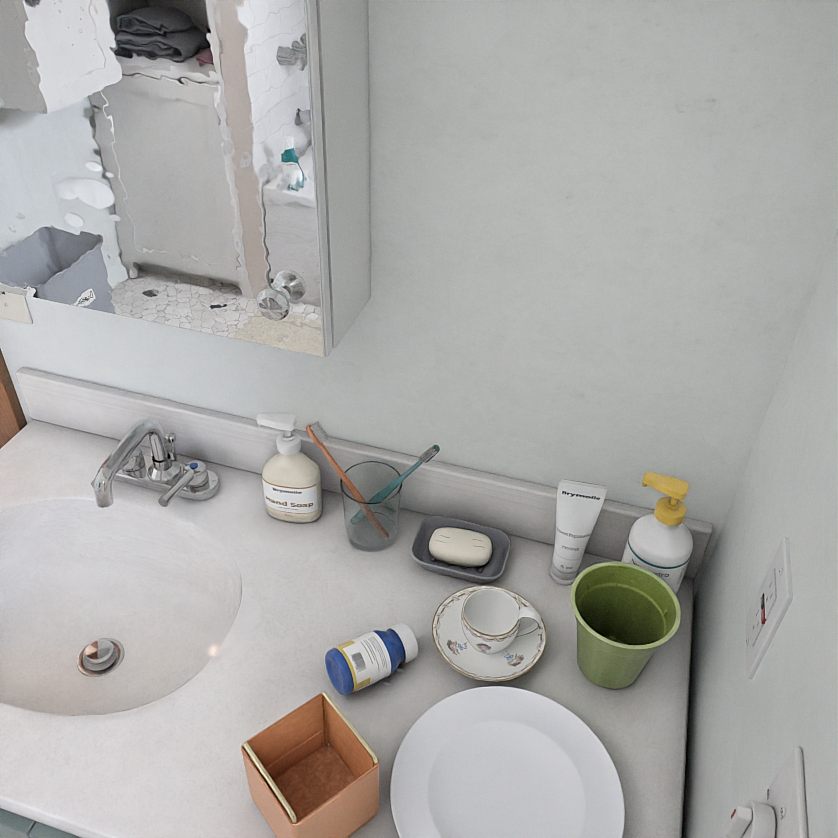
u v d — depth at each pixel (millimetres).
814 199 744
